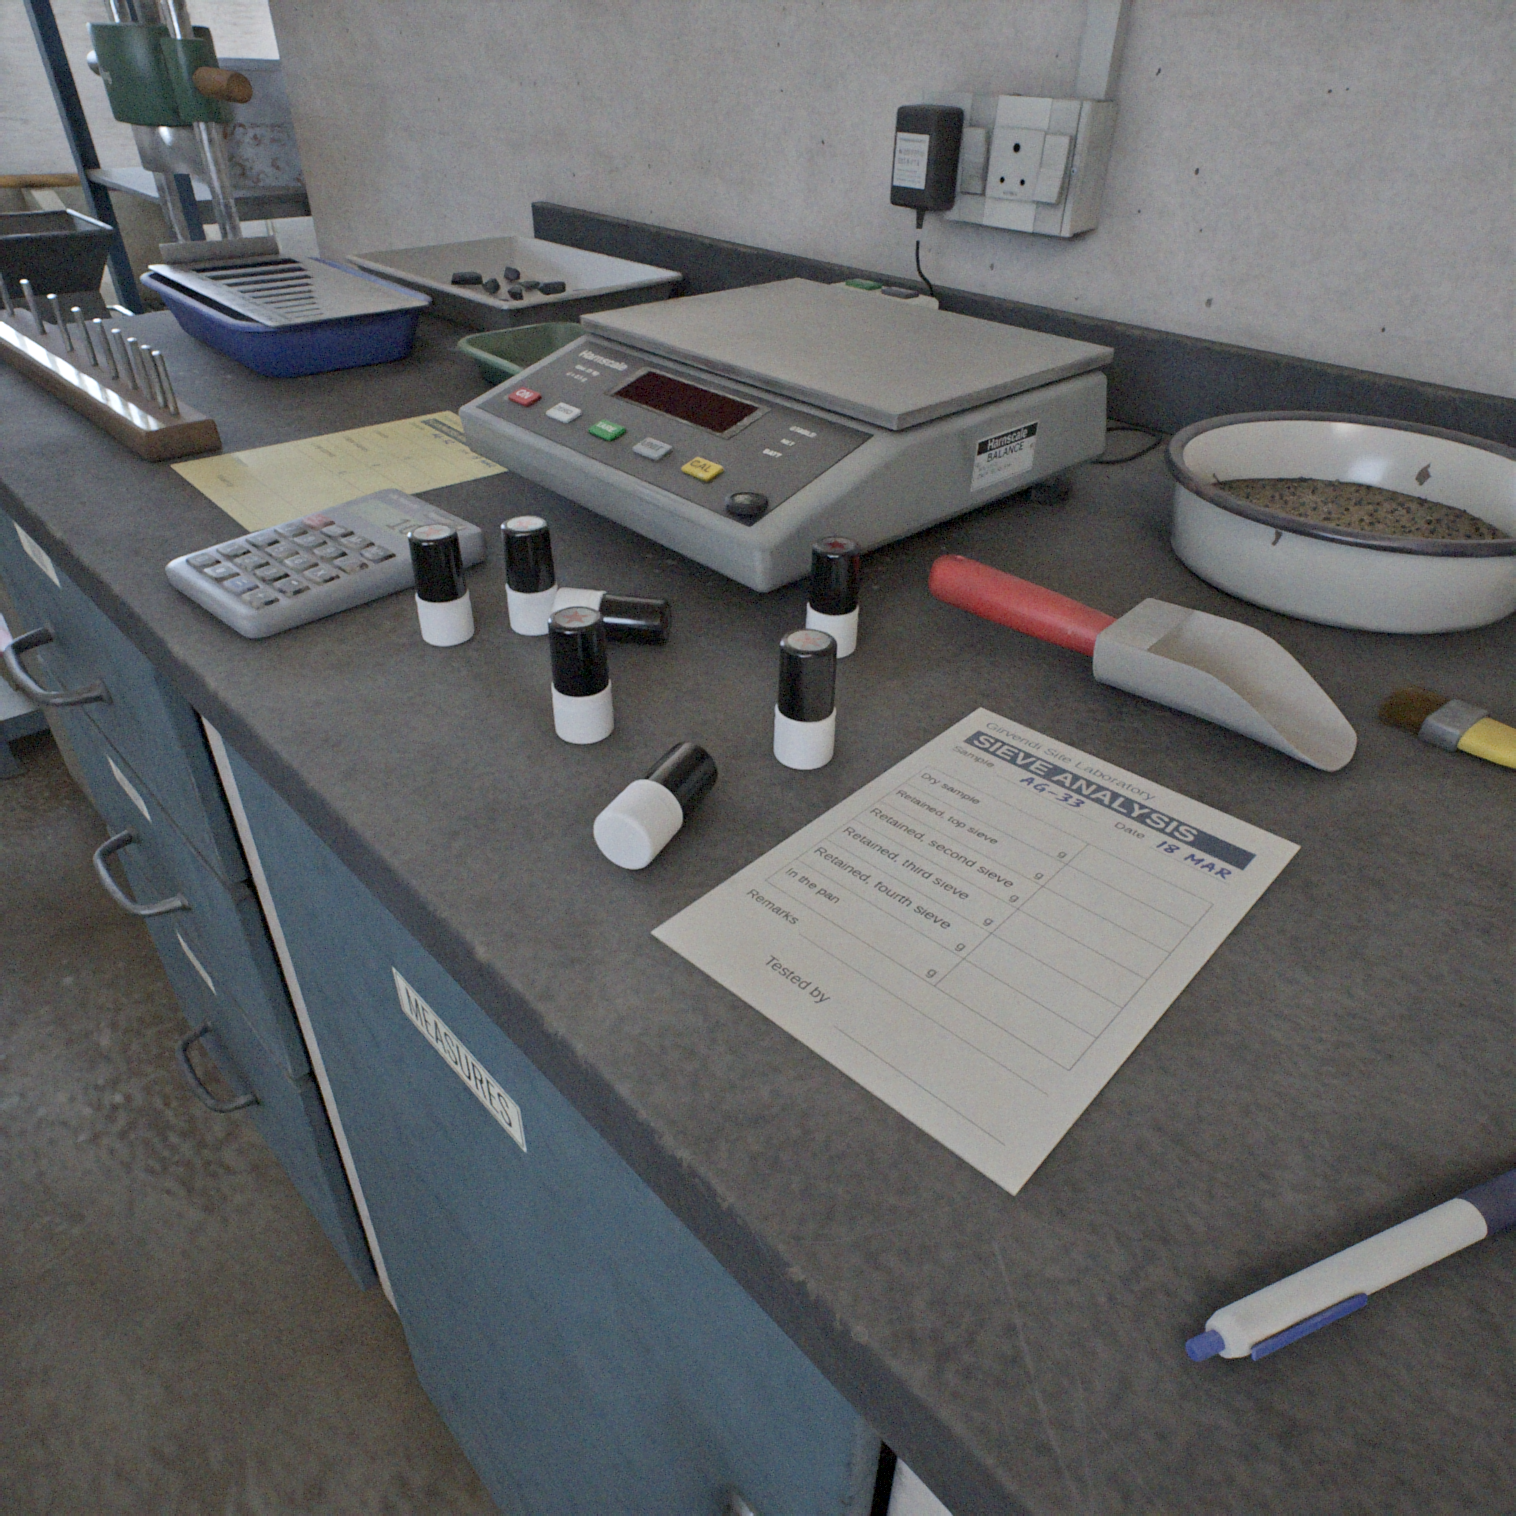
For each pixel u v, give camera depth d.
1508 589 0.564
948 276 0.970
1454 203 0.687
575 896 0.396
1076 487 0.755
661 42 1.117
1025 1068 0.334
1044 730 0.495
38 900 1.643
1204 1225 0.293
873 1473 0.353
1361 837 0.434
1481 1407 0.257
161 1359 1.096
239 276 1.090
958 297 0.945
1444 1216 0.286
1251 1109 0.324
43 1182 1.255
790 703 0.449
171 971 1.259
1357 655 0.559
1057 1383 0.259
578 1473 0.634
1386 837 0.434
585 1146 0.408
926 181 0.859
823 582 0.525
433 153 1.497
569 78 1.239
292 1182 1.161
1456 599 0.558
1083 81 0.807
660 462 0.597
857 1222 0.291
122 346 0.807
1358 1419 0.254
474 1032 0.459
